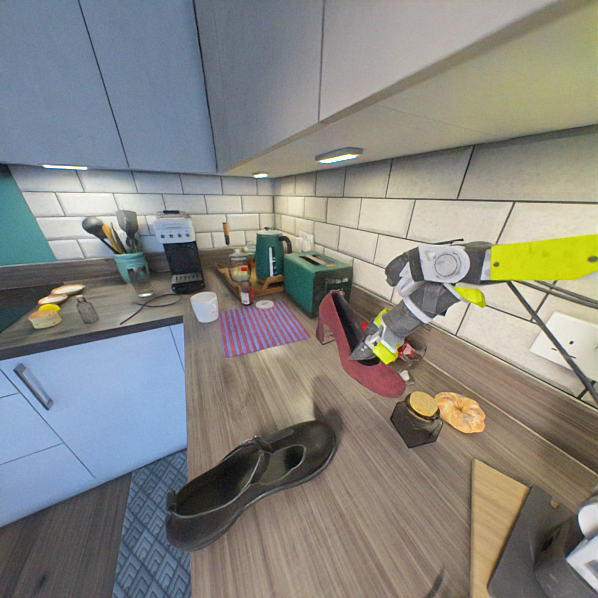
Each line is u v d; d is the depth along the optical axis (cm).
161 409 95.3
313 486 33.2
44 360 68.0
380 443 39.1
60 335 66.9
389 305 67.3
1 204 87.7
